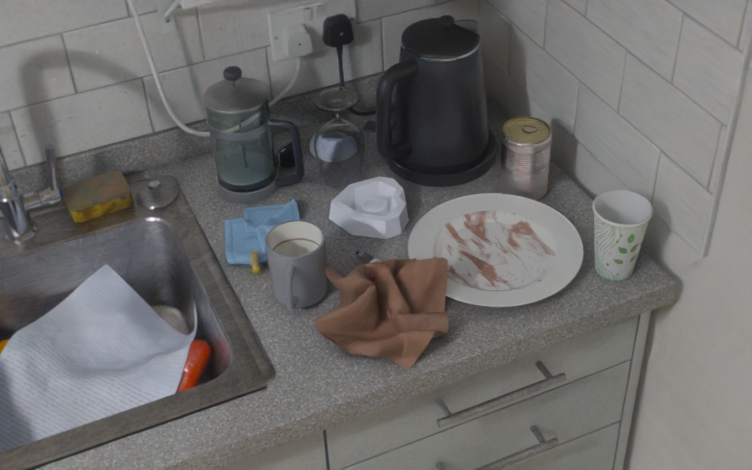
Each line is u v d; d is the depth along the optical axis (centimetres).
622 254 145.0
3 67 153.9
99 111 164.4
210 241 158.9
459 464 159.5
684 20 131.0
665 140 142.3
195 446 129.1
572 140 167.4
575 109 162.0
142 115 167.9
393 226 157.2
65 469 127.2
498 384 151.7
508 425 158.8
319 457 144.6
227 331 143.8
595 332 153.9
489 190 165.8
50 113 161.2
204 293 150.2
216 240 159.0
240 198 165.0
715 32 126.2
